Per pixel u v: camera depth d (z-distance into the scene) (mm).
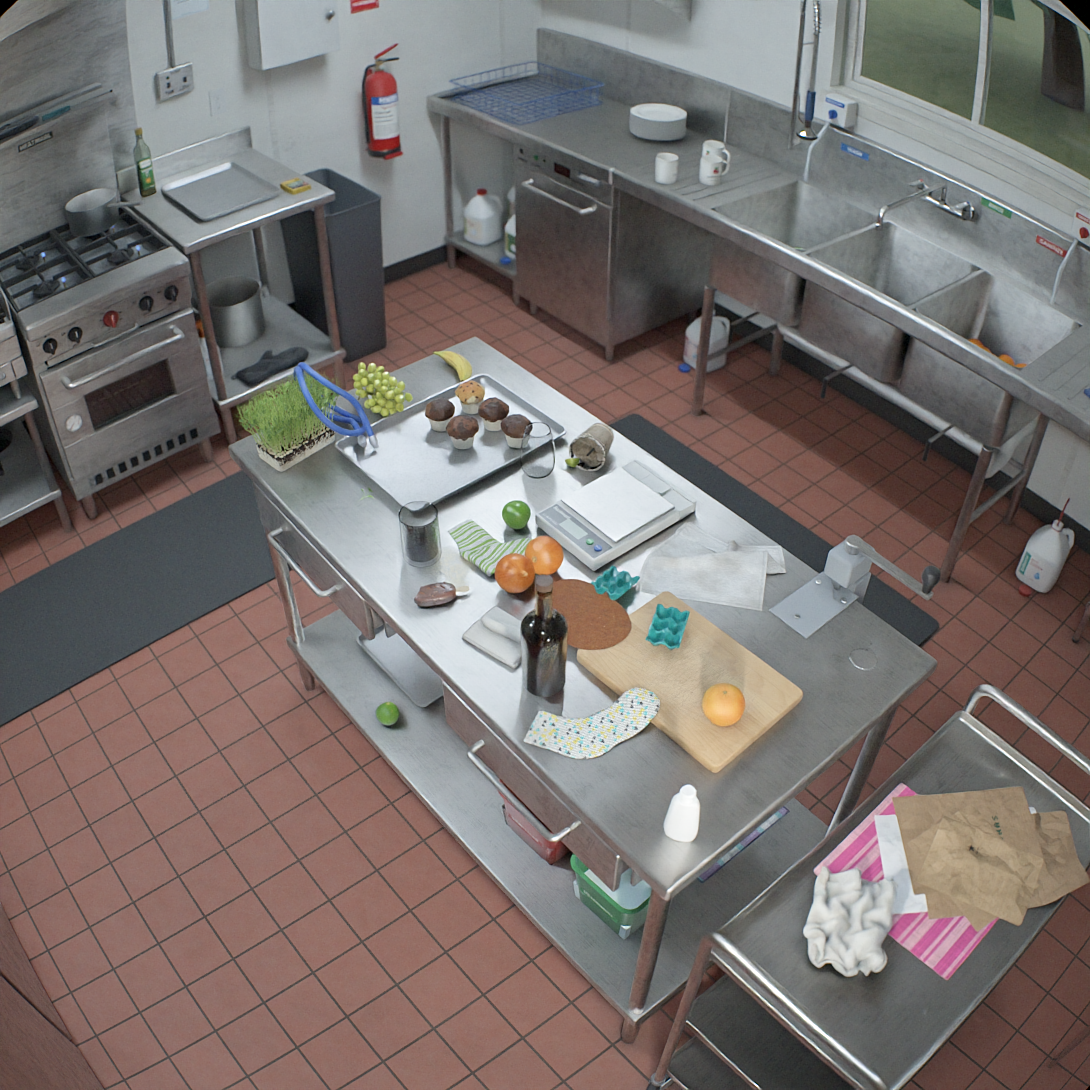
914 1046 1446
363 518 2235
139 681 3061
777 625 2008
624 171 3702
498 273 4914
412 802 2769
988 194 3135
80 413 3254
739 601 2054
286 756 2873
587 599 2032
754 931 1626
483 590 2078
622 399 4137
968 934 1591
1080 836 1719
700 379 3933
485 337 4479
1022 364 3207
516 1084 2184
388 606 2044
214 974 2365
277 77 3823
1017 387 2705
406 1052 2239
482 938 2472
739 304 4435
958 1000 1500
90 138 3344
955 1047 2183
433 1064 2218
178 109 3617
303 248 4107
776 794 1722
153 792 2764
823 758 1775
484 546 2161
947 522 3610
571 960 2217
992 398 2888
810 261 3134
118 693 3023
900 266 3519
